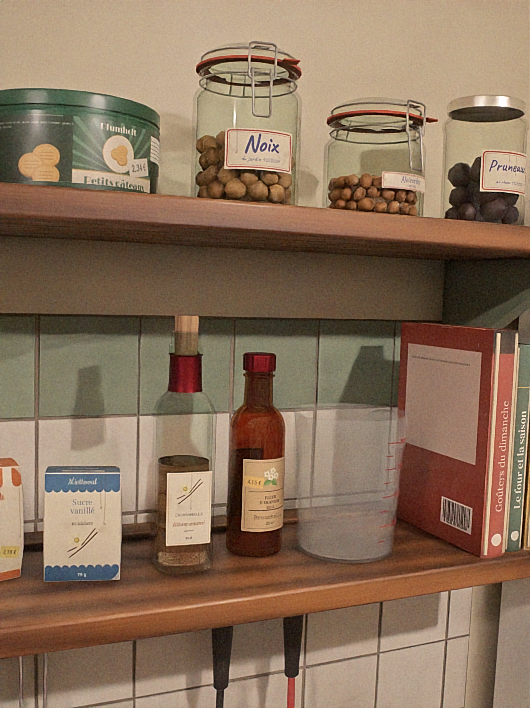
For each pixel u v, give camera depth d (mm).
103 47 829
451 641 1096
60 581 700
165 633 653
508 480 804
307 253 950
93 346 853
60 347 838
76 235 758
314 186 946
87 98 601
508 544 821
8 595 662
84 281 843
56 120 596
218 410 920
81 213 595
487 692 1133
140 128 637
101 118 609
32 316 824
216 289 906
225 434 926
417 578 755
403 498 928
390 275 1001
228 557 781
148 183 654
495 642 1130
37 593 670
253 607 685
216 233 675
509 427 798
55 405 841
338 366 981
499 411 790
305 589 706
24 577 705
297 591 702
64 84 816
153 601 663
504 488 801
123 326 865
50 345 834
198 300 898
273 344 942
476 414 808
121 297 861
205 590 692
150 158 654
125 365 869
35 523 845
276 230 663
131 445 880
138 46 844
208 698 946
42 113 595
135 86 847
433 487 875
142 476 889
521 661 1053
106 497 700
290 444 963
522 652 1052
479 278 968
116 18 832
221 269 906
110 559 705
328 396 979
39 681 858
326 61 938
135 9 839
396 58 978
